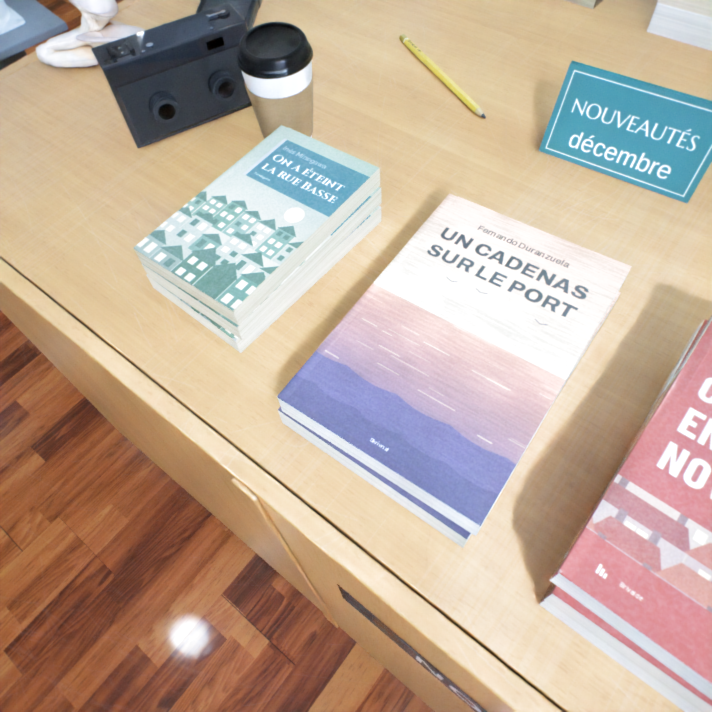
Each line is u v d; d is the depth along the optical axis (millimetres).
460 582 348
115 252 514
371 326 400
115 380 458
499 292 409
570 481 377
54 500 1231
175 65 547
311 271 463
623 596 282
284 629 1067
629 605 280
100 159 586
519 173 536
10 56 924
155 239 446
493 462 341
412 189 534
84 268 506
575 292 404
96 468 1264
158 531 1181
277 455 400
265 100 503
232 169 484
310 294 475
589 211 505
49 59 654
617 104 493
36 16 909
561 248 427
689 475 312
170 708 1010
